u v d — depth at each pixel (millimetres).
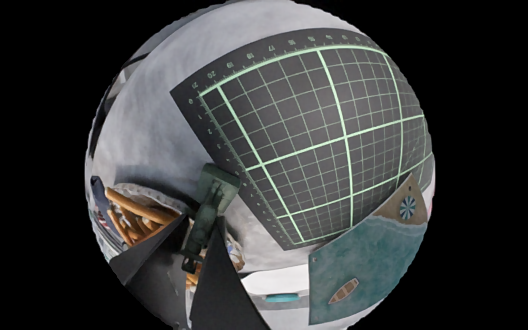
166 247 62
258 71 63
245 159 95
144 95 69
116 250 269
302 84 66
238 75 65
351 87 62
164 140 91
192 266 67
